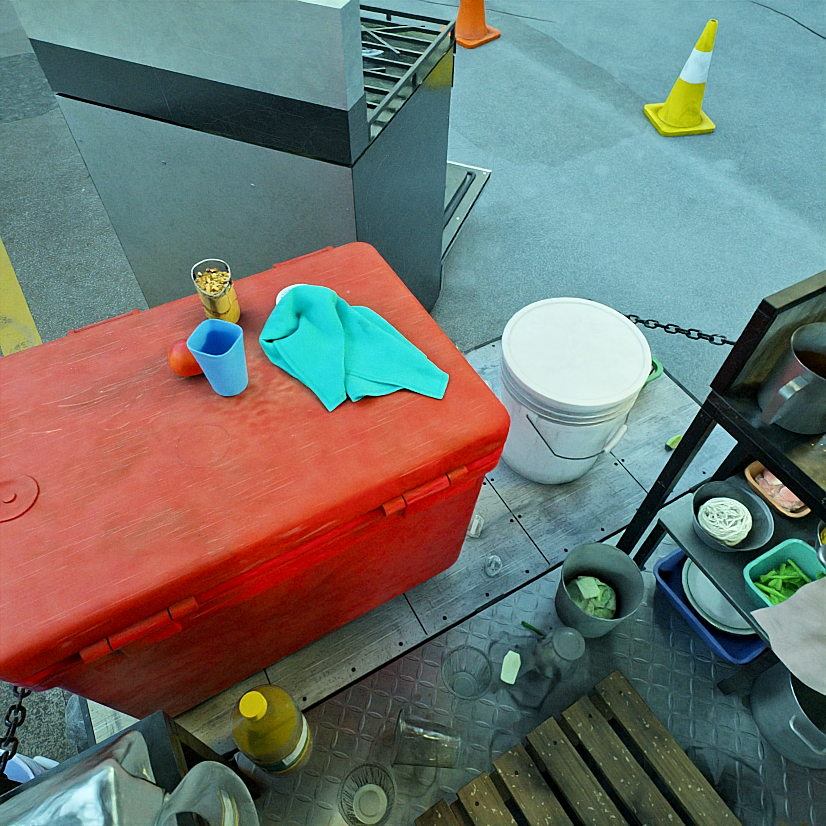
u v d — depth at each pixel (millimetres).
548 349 1287
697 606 1274
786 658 895
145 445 859
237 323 1003
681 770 1102
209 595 808
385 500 861
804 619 838
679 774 1098
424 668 1226
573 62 3596
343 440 868
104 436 867
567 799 1078
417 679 1214
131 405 900
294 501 809
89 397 908
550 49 3693
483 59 3608
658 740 1129
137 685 927
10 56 3528
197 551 765
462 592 1320
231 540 775
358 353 960
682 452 988
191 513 797
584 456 1391
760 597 1018
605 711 1171
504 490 1471
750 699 1197
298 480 828
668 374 1695
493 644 1256
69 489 816
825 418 804
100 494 812
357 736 1153
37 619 714
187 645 911
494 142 3075
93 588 736
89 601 727
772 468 842
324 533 850
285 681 1209
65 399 905
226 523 789
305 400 910
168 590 748
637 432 1578
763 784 1118
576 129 3156
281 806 1087
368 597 1162
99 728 1157
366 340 971
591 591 1240
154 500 807
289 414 894
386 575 1122
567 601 1195
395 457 852
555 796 1101
